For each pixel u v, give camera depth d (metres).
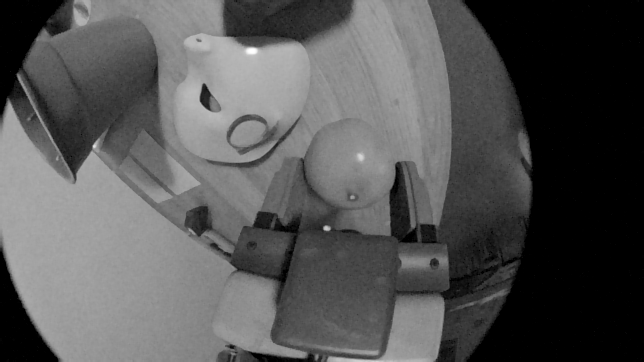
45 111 0.065
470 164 0.901
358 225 0.324
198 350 0.501
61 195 0.308
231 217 0.422
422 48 0.103
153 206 0.525
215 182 0.338
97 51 0.098
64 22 0.117
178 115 0.193
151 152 0.322
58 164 0.143
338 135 0.096
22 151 0.208
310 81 0.169
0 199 0.138
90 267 0.335
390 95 0.151
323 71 0.158
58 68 0.066
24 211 0.204
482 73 0.460
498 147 0.667
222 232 0.505
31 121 0.105
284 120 0.180
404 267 0.055
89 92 0.104
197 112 0.176
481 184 0.949
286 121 0.182
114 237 0.418
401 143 0.184
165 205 0.487
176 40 0.160
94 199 0.390
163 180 0.385
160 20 0.141
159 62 0.184
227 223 0.452
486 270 1.911
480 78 0.489
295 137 0.226
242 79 0.147
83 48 0.084
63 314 0.217
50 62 0.058
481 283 1.230
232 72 0.145
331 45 0.136
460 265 2.037
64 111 0.082
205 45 0.139
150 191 0.449
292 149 0.240
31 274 0.180
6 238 0.138
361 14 0.105
